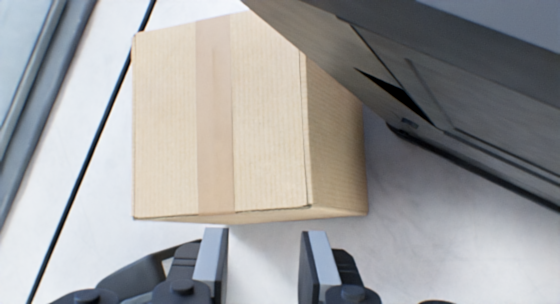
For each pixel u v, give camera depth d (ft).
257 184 0.935
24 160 1.554
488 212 1.118
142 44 1.063
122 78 1.510
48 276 1.500
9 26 1.591
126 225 1.431
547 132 0.448
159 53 1.045
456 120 0.636
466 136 0.703
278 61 0.952
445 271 1.132
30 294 1.518
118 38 1.524
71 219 1.498
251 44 0.975
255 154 0.944
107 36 1.539
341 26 0.422
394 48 0.409
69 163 1.527
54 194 1.531
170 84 1.026
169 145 1.008
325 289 0.438
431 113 0.656
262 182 0.932
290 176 0.915
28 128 1.555
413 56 0.403
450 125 0.679
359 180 1.158
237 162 0.954
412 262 1.158
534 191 0.973
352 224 1.216
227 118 0.971
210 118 0.983
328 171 0.976
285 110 0.935
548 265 1.065
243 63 0.976
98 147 1.498
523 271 1.080
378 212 1.198
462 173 1.146
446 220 1.145
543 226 1.078
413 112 0.728
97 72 1.535
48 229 1.522
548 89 0.268
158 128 1.021
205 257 0.472
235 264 1.304
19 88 1.544
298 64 0.938
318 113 0.962
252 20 0.982
